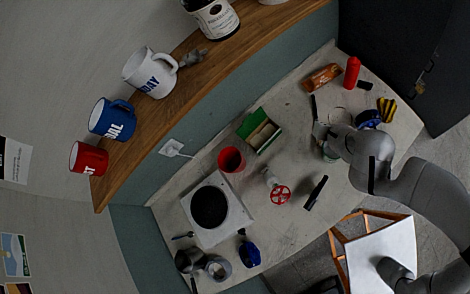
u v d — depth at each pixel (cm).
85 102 34.1
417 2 14.5
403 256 39.9
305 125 67.0
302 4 25.1
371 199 113.6
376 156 19.1
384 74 54.6
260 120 67.9
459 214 6.0
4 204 22.5
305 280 120.1
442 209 8.6
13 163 25.2
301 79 72.0
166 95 33.6
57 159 38.2
